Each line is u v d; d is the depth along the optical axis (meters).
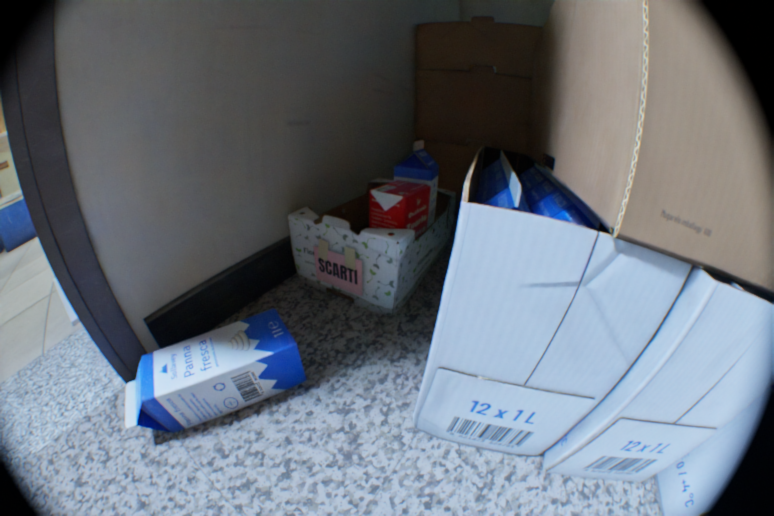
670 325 0.086
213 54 0.234
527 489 0.162
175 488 0.147
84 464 0.119
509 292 0.133
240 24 0.240
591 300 0.112
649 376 0.093
